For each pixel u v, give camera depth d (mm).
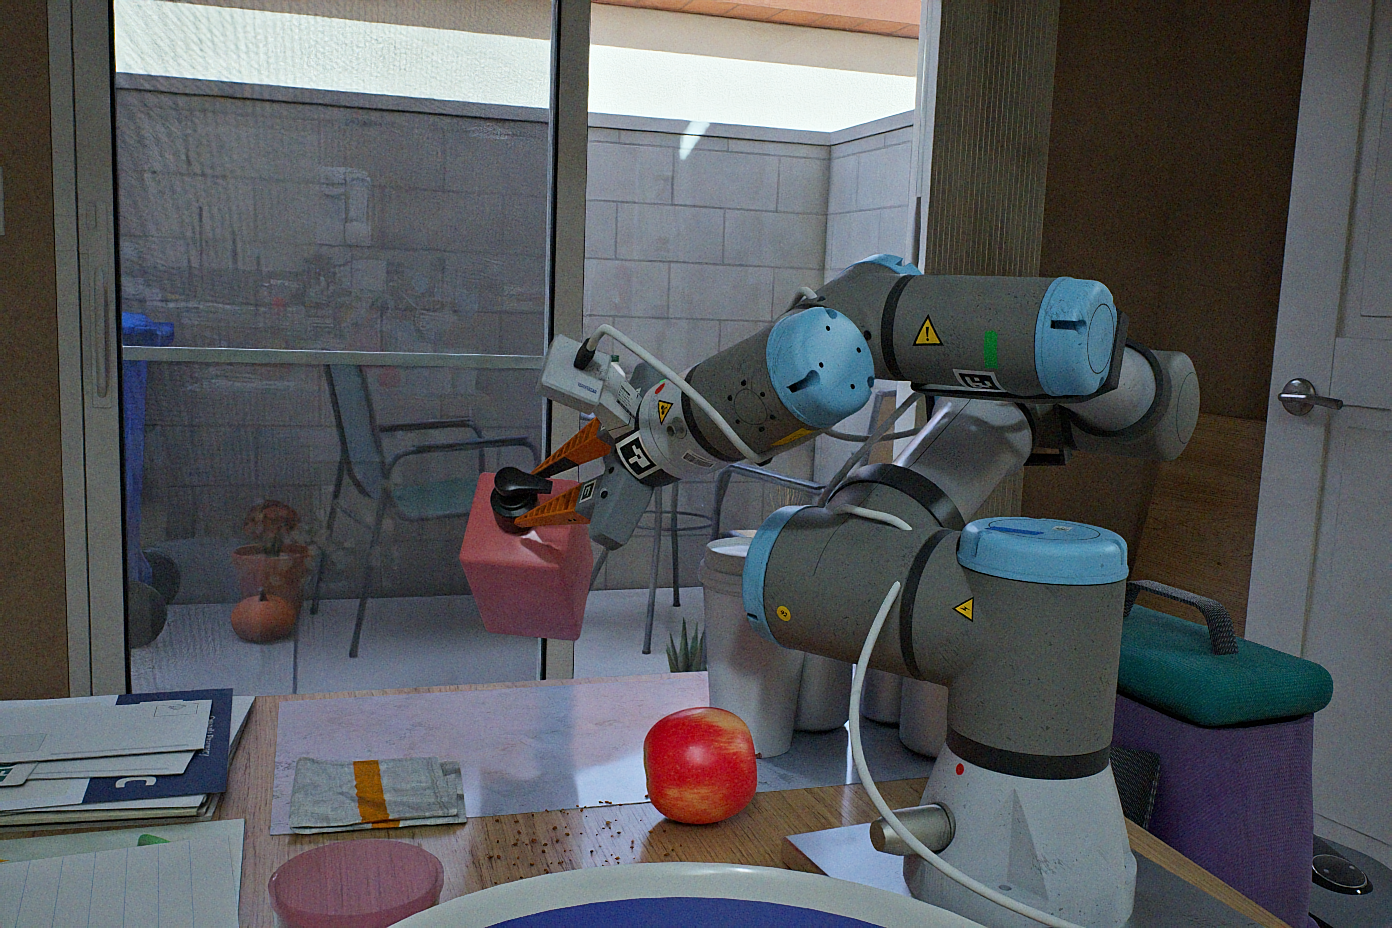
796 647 761
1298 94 2417
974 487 812
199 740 878
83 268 2163
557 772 888
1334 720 2084
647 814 825
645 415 740
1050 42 2509
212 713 945
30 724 895
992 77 2484
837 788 882
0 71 2072
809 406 654
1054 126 2674
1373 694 2020
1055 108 2669
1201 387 2683
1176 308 2759
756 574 751
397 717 987
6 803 771
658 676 1122
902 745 970
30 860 720
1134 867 687
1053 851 649
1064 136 2685
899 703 1003
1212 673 887
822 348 656
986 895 599
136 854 733
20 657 2212
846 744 967
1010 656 653
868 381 681
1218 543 2522
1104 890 654
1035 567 642
